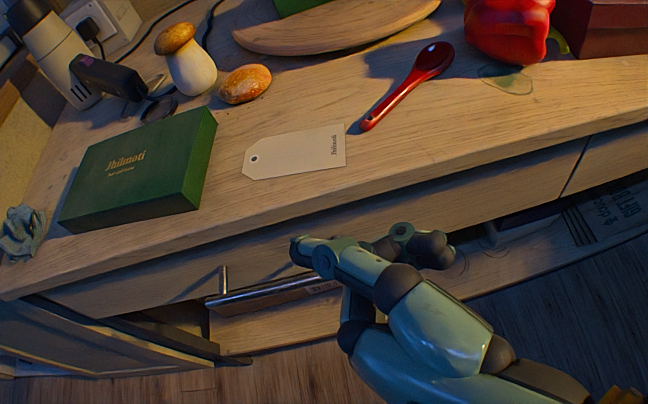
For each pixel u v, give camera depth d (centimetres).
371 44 34.7
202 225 27.0
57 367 75.2
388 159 26.0
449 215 34.7
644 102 22.8
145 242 27.7
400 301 10.4
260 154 29.4
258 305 79.6
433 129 26.5
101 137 39.8
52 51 36.6
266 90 34.5
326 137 28.5
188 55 32.9
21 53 48.9
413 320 9.9
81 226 29.7
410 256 15.0
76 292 35.4
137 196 26.9
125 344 59.2
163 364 81.1
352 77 32.3
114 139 33.1
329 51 33.2
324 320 77.3
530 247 73.6
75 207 29.0
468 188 31.0
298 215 27.7
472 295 71.9
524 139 24.3
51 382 105.6
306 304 80.4
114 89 39.4
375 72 31.9
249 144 30.6
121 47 57.5
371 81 31.3
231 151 30.8
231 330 81.1
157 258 31.8
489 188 31.7
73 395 100.8
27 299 38.3
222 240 31.1
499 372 8.5
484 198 33.1
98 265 28.8
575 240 70.4
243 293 32.6
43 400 101.8
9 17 30.4
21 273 30.8
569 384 7.6
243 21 40.0
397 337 10.3
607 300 78.0
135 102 40.7
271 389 90.0
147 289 37.4
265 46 34.9
